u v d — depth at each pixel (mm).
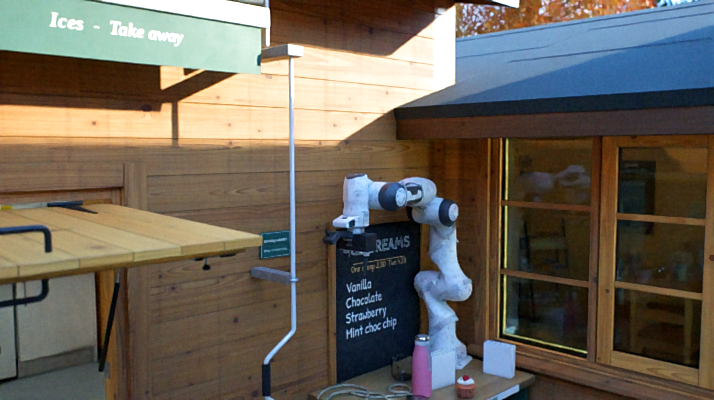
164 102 1901
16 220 1431
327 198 2383
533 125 2189
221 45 1833
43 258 1023
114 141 1801
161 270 1925
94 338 5575
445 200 2494
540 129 2172
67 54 1536
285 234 2243
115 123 1800
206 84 1997
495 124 2296
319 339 2394
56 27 1515
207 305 2044
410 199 2256
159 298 1925
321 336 2400
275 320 2242
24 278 1030
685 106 1843
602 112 2016
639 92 1913
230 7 1836
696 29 2872
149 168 1879
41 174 1651
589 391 2444
